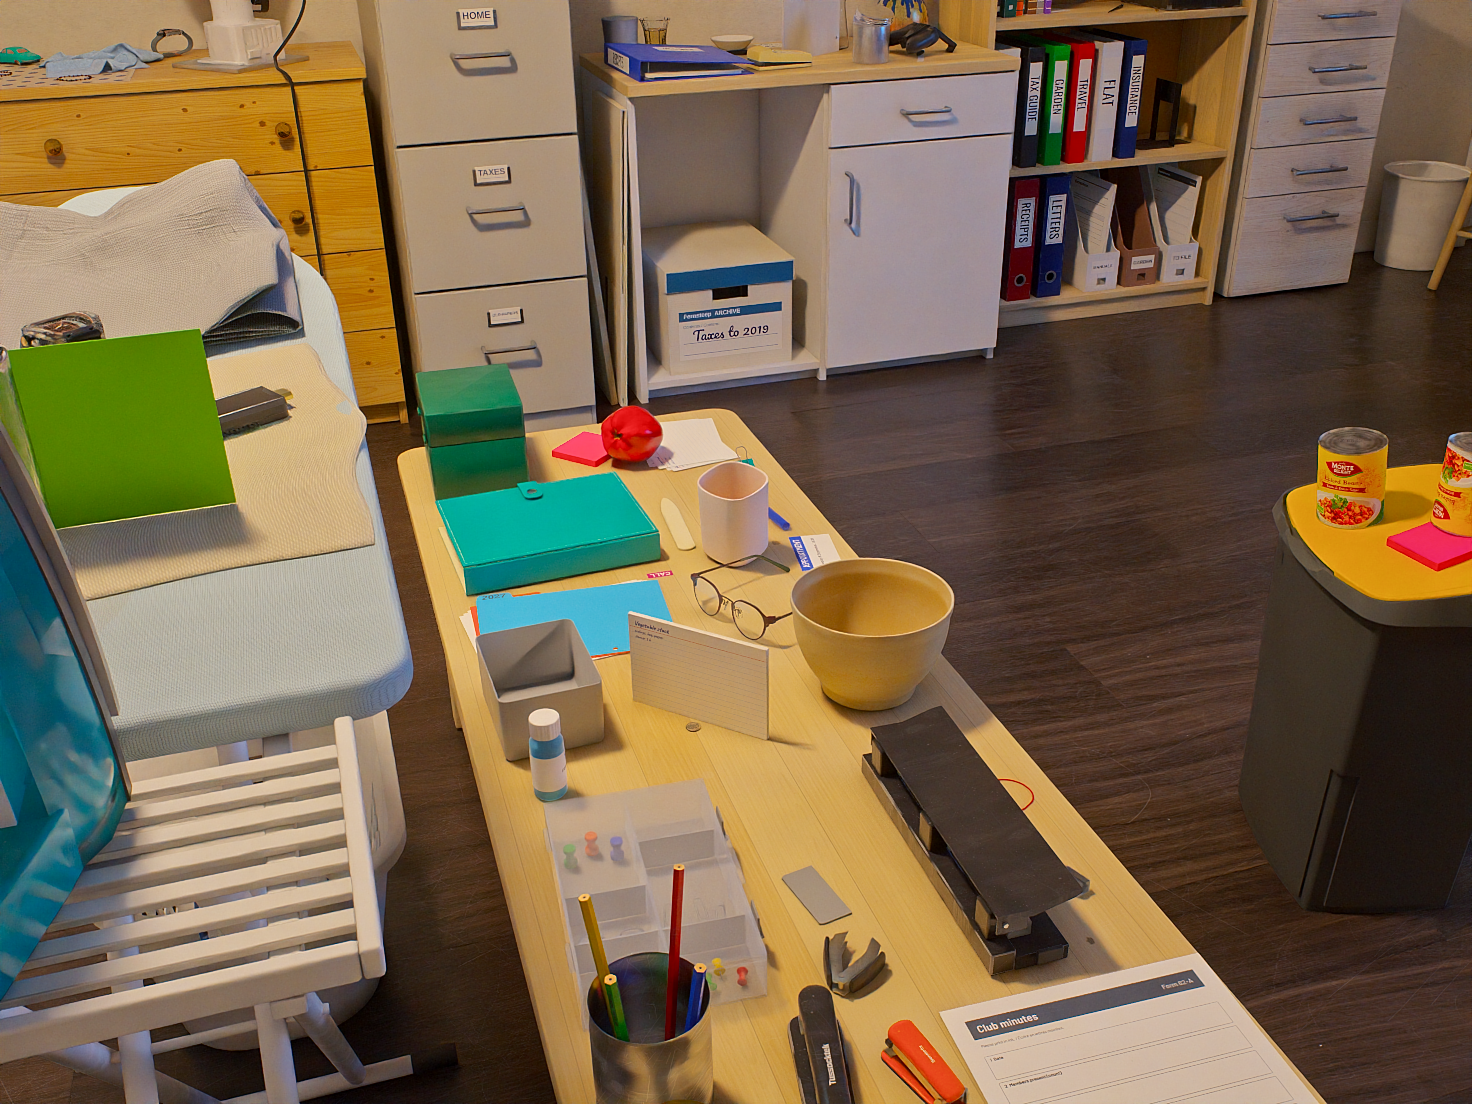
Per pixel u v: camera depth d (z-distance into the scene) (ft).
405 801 6.507
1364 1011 5.273
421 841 6.248
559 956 3.555
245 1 9.331
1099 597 8.098
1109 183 12.289
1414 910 5.746
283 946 1.630
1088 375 11.316
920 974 3.479
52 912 1.651
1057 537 8.780
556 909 3.709
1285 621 5.693
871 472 9.701
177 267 3.672
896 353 11.344
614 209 10.340
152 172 9.266
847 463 9.843
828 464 9.833
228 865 1.841
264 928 1.644
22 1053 1.484
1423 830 5.506
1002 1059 3.228
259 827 1.822
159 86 9.023
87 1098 5.009
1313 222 12.856
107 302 3.477
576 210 9.676
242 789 1.884
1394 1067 5.036
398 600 2.252
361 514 2.492
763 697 4.305
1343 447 5.380
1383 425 10.295
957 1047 3.270
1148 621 7.848
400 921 5.793
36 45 9.980
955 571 8.405
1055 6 11.979
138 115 9.090
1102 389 11.035
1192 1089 3.143
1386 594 5.016
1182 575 8.316
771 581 5.291
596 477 5.846
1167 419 10.464
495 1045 5.195
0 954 1.539
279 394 2.923
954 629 7.806
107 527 2.465
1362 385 11.020
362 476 2.647
